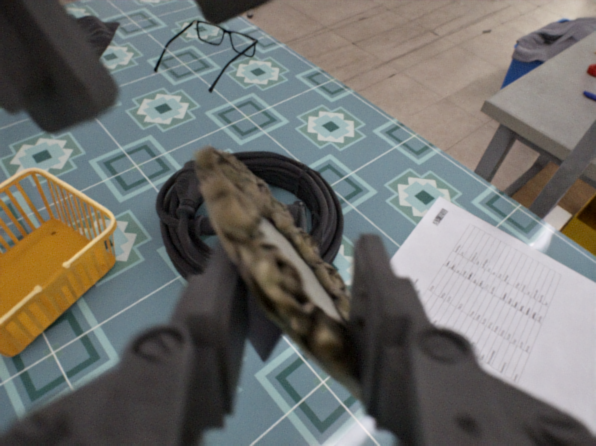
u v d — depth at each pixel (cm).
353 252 11.6
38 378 39.8
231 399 9.2
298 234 19.3
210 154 12.5
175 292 46.9
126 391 6.6
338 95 73.7
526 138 84.5
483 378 6.8
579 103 89.6
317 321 10.1
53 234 50.4
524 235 56.3
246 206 10.6
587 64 101.5
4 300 44.2
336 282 19.1
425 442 5.8
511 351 45.4
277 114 68.8
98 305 45.1
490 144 95.9
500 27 280.0
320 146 64.6
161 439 5.8
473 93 224.4
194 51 79.3
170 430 5.9
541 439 6.3
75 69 7.6
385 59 239.4
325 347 9.8
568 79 95.8
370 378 8.9
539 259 53.9
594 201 139.6
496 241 55.2
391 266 9.8
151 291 46.7
